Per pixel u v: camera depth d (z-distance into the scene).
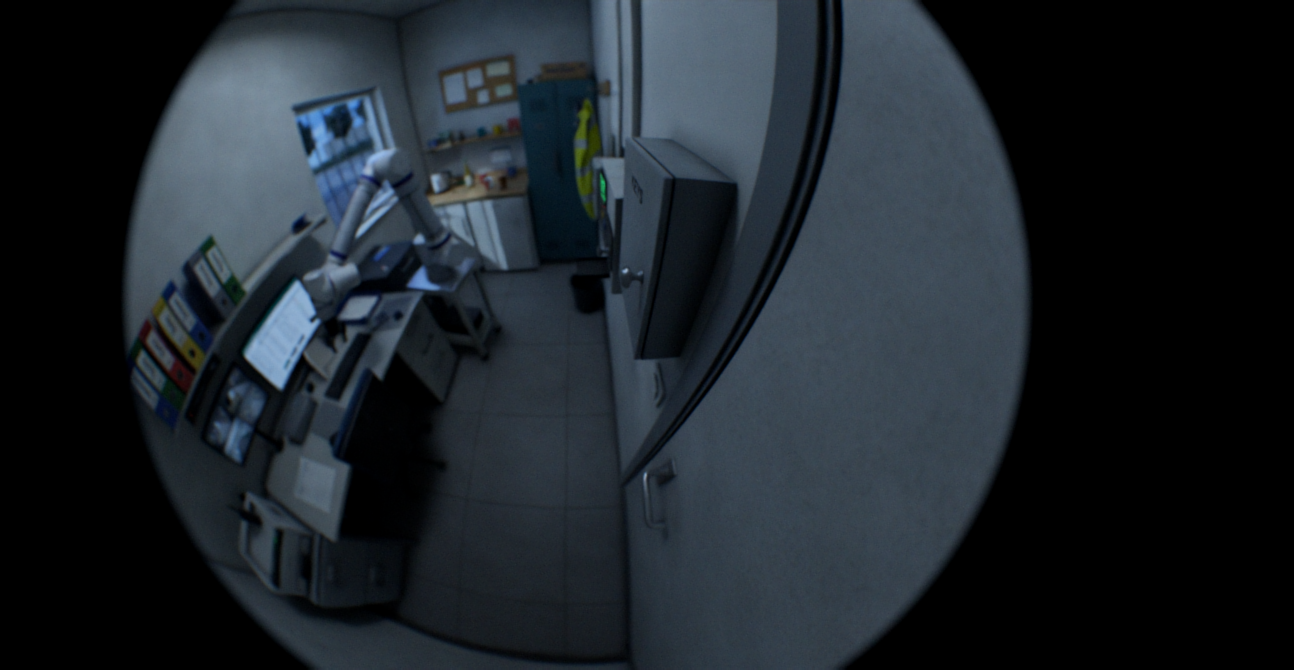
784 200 0.165
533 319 2.279
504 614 0.710
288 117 0.677
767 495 0.176
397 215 2.042
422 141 2.218
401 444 1.008
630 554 0.849
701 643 0.145
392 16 1.092
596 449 1.470
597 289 2.132
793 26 0.079
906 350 0.068
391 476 0.888
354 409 0.770
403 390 1.577
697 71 0.261
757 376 0.231
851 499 0.079
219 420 0.314
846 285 0.119
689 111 0.322
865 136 0.076
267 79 0.387
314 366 0.915
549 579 0.896
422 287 1.514
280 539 0.266
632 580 0.731
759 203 0.200
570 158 2.047
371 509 0.832
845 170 0.103
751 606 0.115
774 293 0.206
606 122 1.350
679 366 0.470
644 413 0.768
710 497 0.294
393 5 0.908
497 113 2.111
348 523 0.647
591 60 1.775
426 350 1.472
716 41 0.191
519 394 1.768
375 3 0.745
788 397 0.178
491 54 1.681
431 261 1.429
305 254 1.065
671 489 0.470
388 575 0.675
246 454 0.407
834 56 0.066
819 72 0.085
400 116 1.812
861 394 0.099
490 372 1.903
